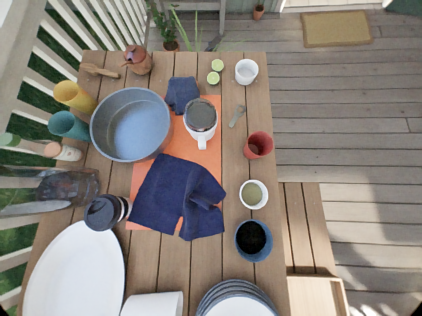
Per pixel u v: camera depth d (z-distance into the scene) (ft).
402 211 3.985
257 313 1.282
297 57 5.114
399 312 3.499
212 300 1.330
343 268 3.696
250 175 1.784
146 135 1.893
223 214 1.683
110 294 1.493
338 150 4.363
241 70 2.095
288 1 5.673
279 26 5.425
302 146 4.396
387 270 3.691
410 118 4.572
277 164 4.291
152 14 5.111
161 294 1.412
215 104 1.994
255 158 1.700
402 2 5.188
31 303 1.453
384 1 5.497
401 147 4.372
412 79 4.869
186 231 1.559
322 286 2.355
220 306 1.276
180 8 4.893
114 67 2.140
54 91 1.650
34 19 1.856
